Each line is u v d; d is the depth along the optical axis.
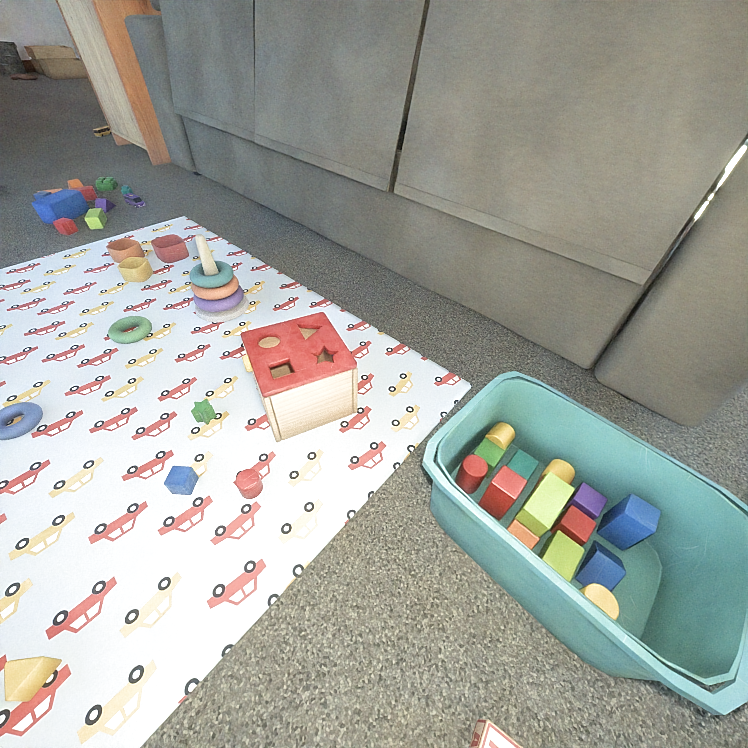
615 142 0.537
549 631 0.443
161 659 0.405
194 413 0.620
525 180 0.636
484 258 0.772
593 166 0.565
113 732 0.363
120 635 0.421
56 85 3.048
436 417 0.668
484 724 0.360
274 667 0.411
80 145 1.836
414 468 0.600
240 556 0.486
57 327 0.810
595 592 0.424
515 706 0.396
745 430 0.689
